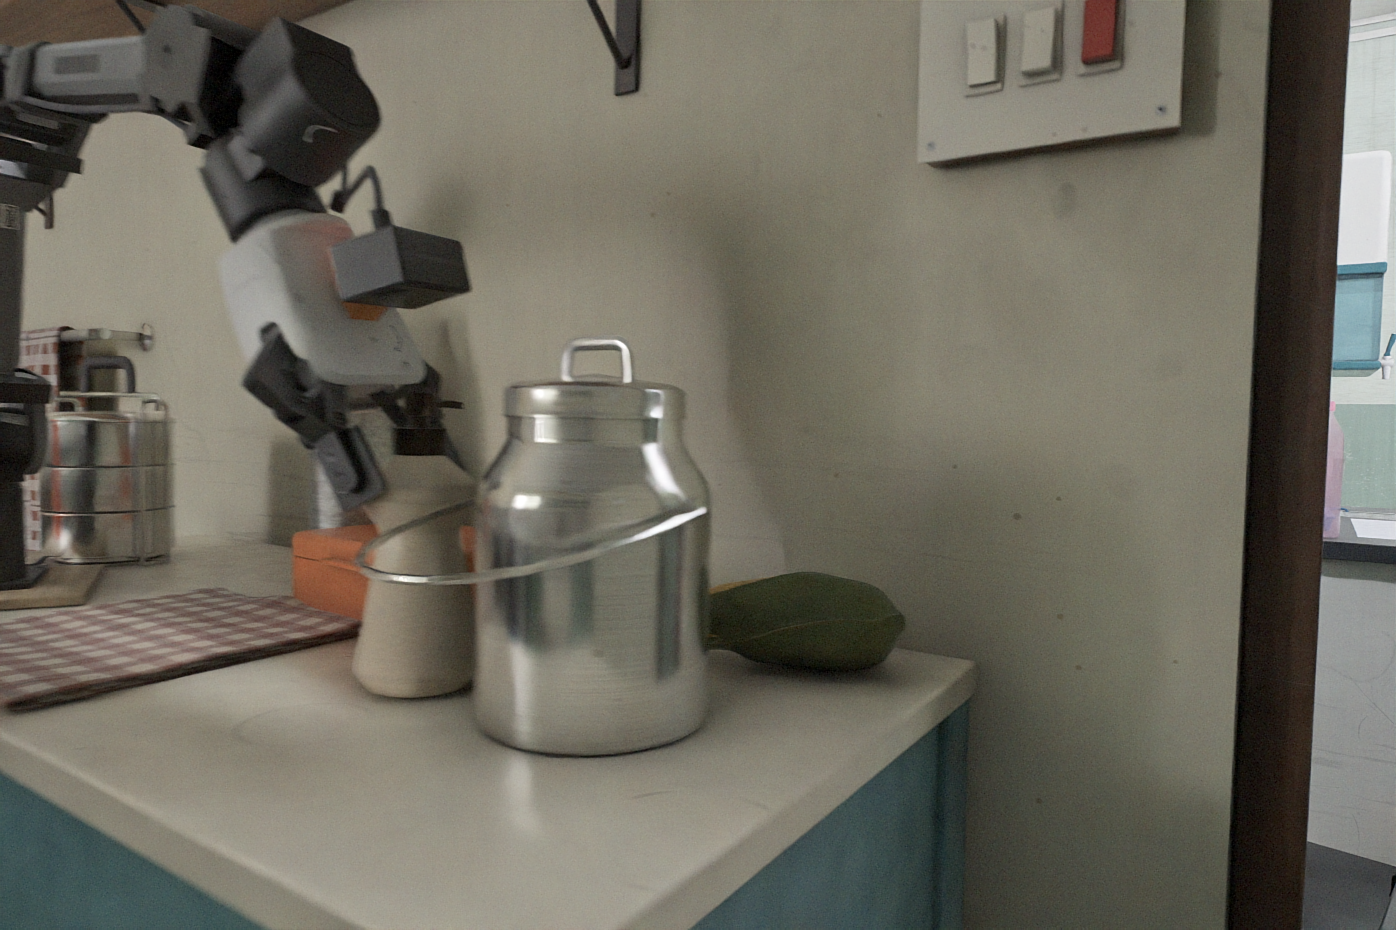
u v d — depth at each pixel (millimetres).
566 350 491
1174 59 523
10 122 677
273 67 506
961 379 623
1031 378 597
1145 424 560
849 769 437
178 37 531
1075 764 590
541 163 834
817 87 676
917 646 648
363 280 496
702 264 739
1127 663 571
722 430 734
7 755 446
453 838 346
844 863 466
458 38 890
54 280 1417
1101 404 574
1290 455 552
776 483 708
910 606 650
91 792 395
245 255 505
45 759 422
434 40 910
